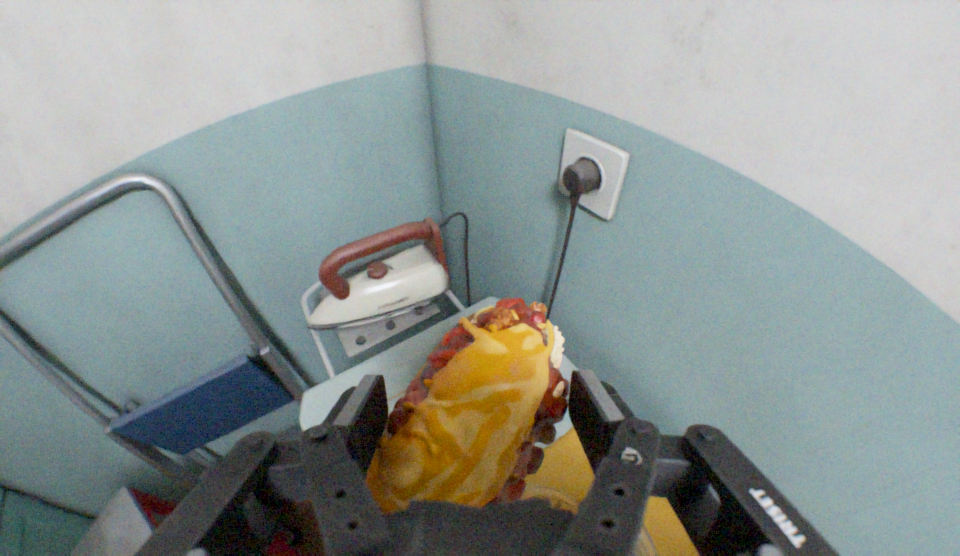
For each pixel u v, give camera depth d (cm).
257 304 63.8
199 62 34.2
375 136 56.6
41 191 29.0
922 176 9.5
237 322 63.3
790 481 23.9
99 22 23.3
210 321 59.3
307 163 52.9
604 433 9.0
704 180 23.8
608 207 33.9
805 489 22.3
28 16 17.2
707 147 22.3
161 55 30.7
